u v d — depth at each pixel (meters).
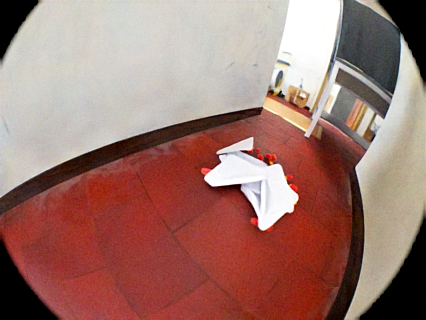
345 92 2.058
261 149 0.665
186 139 0.626
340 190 0.489
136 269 0.194
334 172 0.616
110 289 0.127
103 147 0.376
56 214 0.197
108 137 0.382
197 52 0.424
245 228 0.329
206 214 0.352
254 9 0.404
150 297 0.148
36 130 0.158
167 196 0.376
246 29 0.474
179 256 0.247
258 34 0.539
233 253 0.269
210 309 0.146
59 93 0.185
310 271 0.203
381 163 0.277
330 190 0.484
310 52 1.588
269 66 0.797
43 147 0.196
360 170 0.486
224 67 0.556
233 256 0.262
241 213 0.368
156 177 0.424
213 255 0.261
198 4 0.281
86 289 0.092
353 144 1.349
